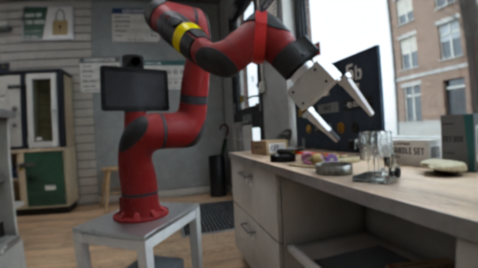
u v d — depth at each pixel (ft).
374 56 3.465
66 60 10.291
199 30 2.376
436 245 2.538
